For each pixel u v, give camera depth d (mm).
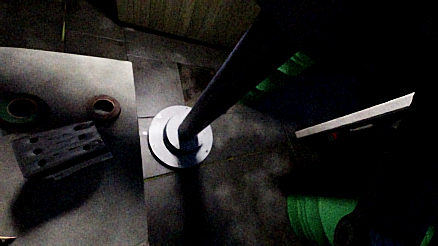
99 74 369
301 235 1363
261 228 1270
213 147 1341
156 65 1381
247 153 1498
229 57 488
